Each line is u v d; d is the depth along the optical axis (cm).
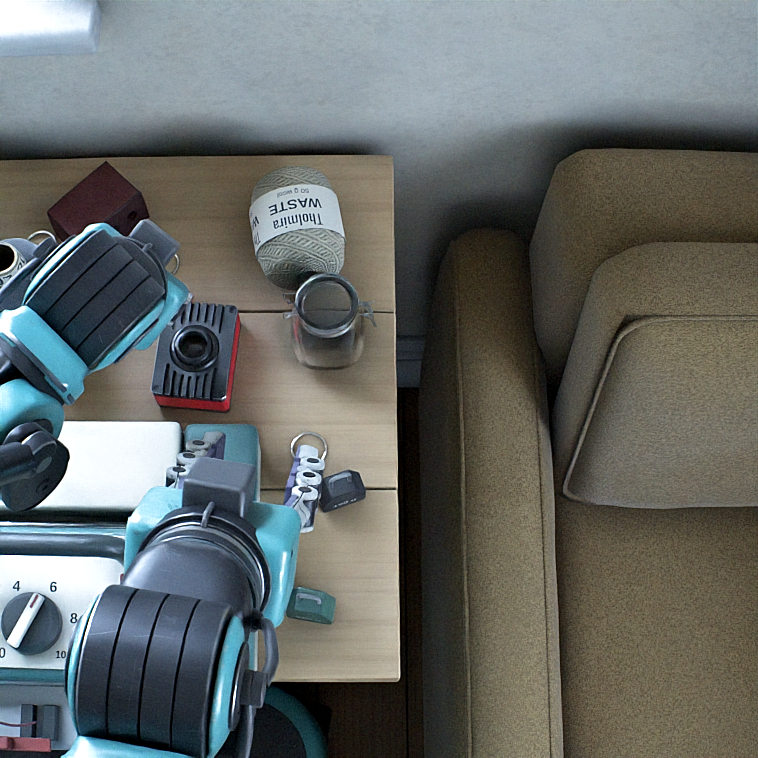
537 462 116.9
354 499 100.5
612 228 104.5
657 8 94.2
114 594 47.5
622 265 100.3
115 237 73.0
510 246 123.9
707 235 104.4
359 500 101.5
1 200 110.9
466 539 114.4
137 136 113.6
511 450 116.1
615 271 100.5
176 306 78.5
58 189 111.4
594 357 104.0
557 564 131.3
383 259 109.5
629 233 104.3
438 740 120.8
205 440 72.8
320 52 100.7
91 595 87.3
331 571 99.8
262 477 102.4
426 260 142.2
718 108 108.8
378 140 115.2
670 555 129.5
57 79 103.5
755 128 112.2
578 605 128.4
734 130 112.6
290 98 107.7
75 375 65.9
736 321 98.5
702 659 126.3
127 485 93.9
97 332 65.6
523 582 111.9
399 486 176.3
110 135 113.3
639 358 100.7
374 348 106.5
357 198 111.5
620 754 122.4
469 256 123.6
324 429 103.9
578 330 109.8
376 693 166.0
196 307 103.2
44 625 84.8
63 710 88.2
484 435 116.7
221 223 110.4
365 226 110.6
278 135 114.1
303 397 104.9
